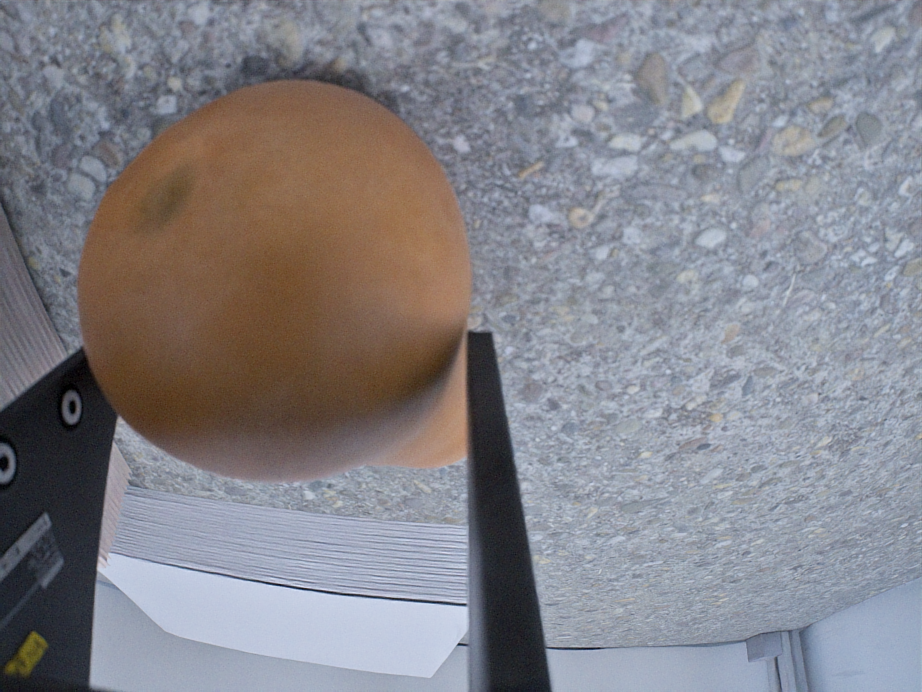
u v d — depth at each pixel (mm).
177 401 75
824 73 97
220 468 84
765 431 202
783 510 262
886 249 131
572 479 230
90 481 94
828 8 86
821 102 102
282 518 257
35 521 76
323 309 72
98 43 95
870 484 246
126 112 108
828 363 170
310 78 105
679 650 536
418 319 81
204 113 82
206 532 247
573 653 514
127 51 97
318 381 74
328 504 253
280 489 243
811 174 116
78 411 91
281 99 79
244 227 70
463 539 263
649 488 237
